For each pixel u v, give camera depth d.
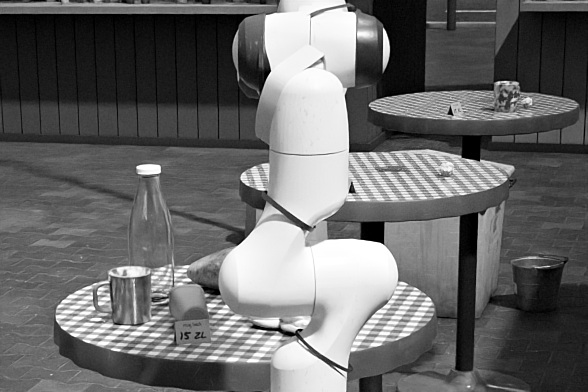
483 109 5.201
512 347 6.151
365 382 4.277
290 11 2.251
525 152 10.366
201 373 2.583
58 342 2.842
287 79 2.129
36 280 7.408
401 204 3.796
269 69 2.168
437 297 6.559
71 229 8.477
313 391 2.239
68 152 10.881
